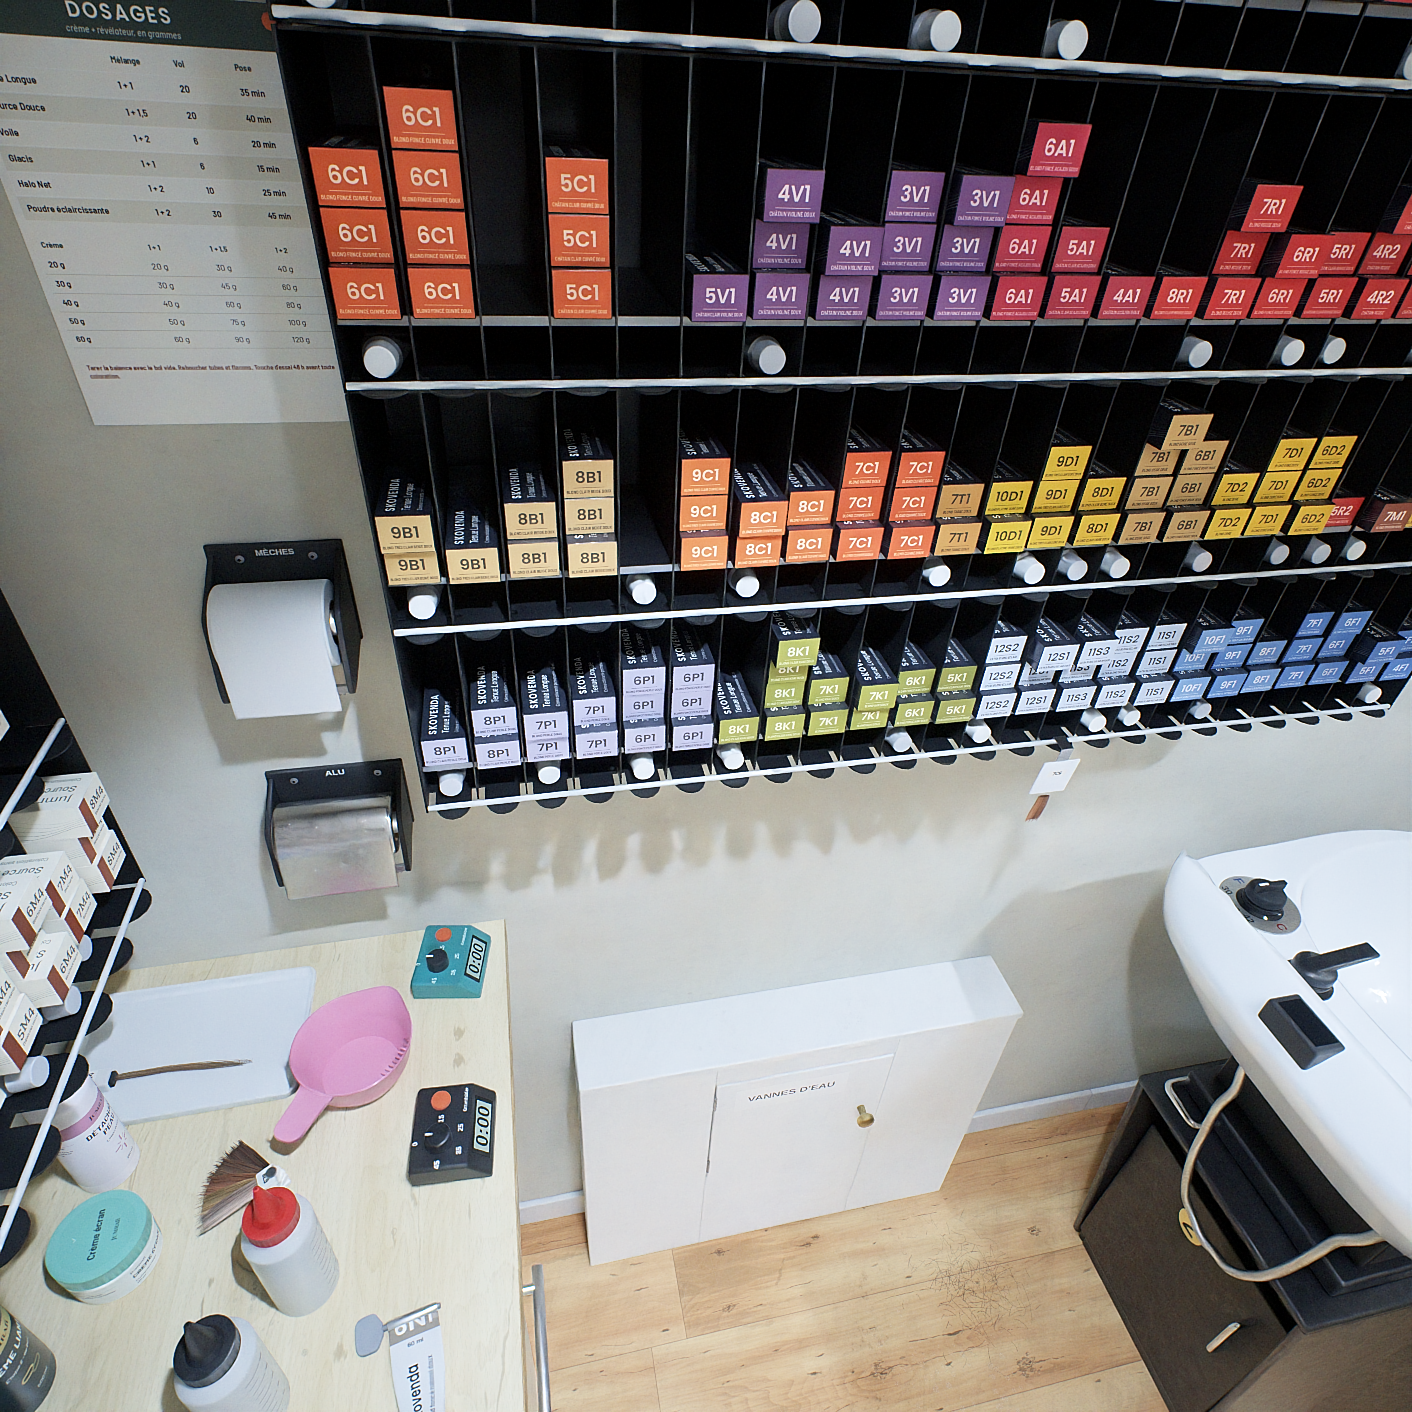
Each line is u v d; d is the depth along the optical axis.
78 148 0.607
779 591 0.771
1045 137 0.563
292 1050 0.943
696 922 1.271
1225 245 0.645
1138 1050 1.848
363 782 0.982
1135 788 1.303
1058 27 0.550
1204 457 0.760
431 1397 0.747
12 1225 0.580
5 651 0.657
